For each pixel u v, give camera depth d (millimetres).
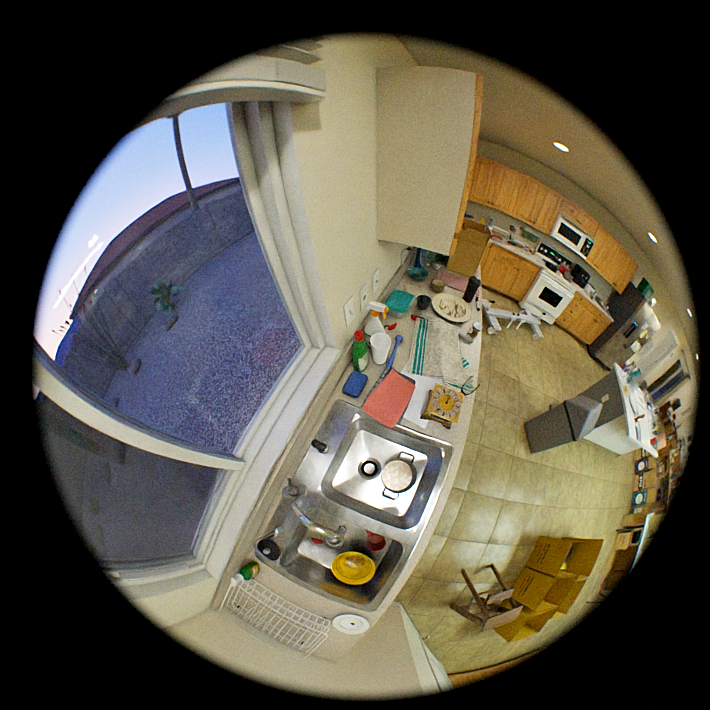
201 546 272
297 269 432
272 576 384
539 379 1807
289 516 547
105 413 88
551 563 448
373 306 738
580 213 841
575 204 804
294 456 657
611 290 1277
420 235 599
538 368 1892
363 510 621
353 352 762
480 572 805
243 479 471
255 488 462
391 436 824
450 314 1061
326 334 686
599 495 776
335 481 791
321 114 142
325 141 211
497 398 1721
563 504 954
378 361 874
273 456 523
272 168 203
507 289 2442
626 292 877
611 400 842
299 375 661
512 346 2081
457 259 1252
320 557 580
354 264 613
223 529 364
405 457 850
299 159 204
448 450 678
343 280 591
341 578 474
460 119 167
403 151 340
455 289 1220
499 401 1702
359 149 303
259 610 245
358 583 455
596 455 1109
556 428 1073
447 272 1344
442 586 791
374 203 534
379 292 1000
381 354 813
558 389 1710
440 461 678
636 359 1315
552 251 1739
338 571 506
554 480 1146
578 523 718
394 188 475
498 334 2186
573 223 1092
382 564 540
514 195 1372
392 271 1082
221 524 369
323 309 571
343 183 348
